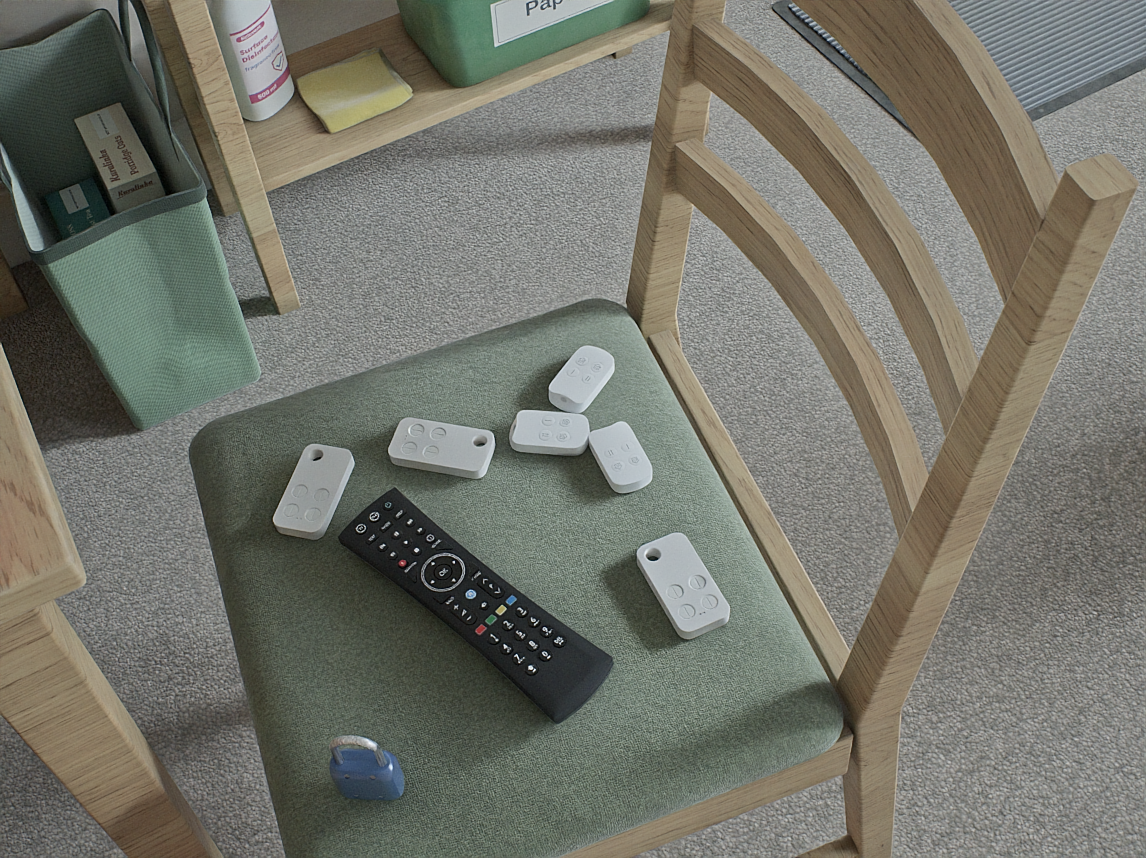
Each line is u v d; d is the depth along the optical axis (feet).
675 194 3.536
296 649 3.221
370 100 5.708
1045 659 4.721
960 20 2.429
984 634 4.796
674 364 3.826
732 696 3.066
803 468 5.278
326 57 5.983
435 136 6.615
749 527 3.508
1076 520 5.048
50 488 2.441
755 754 3.009
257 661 3.226
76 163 5.951
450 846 2.916
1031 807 4.412
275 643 3.239
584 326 3.768
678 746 3.009
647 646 3.153
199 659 4.965
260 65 5.576
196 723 4.811
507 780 2.985
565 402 3.566
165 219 4.960
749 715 3.039
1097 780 4.450
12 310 6.075
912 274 2.648
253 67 5.556
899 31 2.562
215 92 5.068
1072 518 5.055
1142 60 6.558
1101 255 2.114
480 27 5.576
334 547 3.381
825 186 2.955
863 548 5.043
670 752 3.003
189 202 4.920
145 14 4.852
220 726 4.797
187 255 5.121
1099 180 2.036
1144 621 4.781
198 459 3.619
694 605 3.169
